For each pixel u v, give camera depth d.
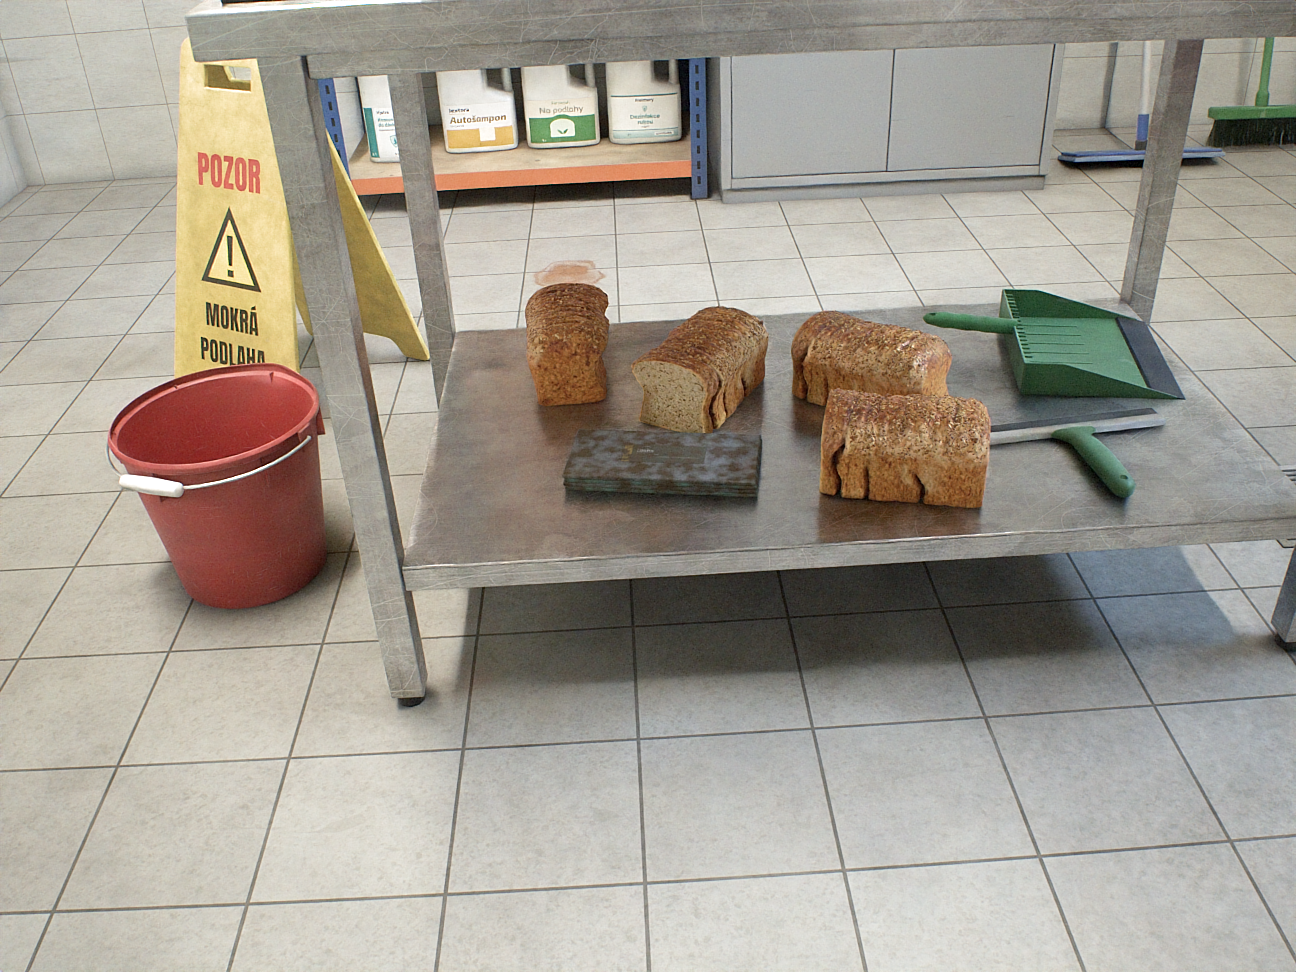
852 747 1.299
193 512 1.441
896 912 1.113
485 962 1.084
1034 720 1.321
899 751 1.291
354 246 2.005
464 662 1.446
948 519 1.312
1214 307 2.230
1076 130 3.240
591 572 1.290
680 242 2.616
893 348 1.458
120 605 1.568
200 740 1.345
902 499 1.341
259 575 1.524
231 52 0.933
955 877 1.144
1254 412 1.886
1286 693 1.338
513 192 2.956
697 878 1.157
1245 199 2.732
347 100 3.125
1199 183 2.837
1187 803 1.208
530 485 1.406
